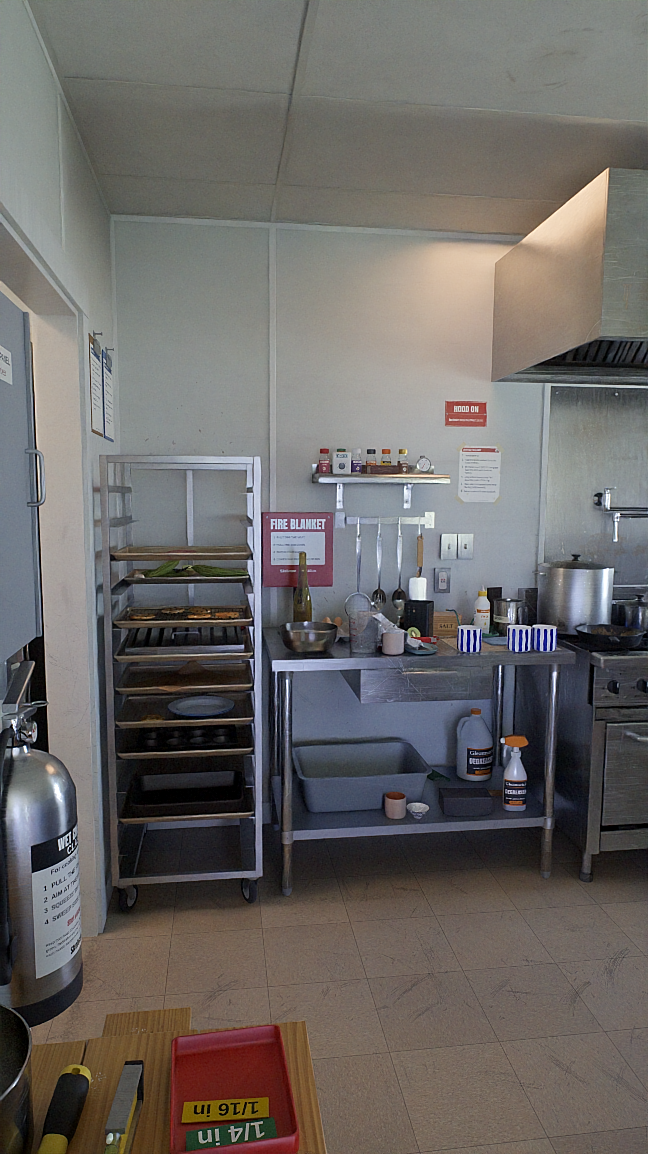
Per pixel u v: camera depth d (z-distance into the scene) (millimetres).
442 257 3155
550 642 2727
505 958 2372
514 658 2699
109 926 2538
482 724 3192
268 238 3053
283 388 3133
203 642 2557
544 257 2702
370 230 3099
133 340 3031
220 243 3031
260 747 2566
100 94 2082
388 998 2181
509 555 3352
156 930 2516
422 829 2777
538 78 1992
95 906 2468
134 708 2718
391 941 2460
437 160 2482
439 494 3276
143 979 2261
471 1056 1957
